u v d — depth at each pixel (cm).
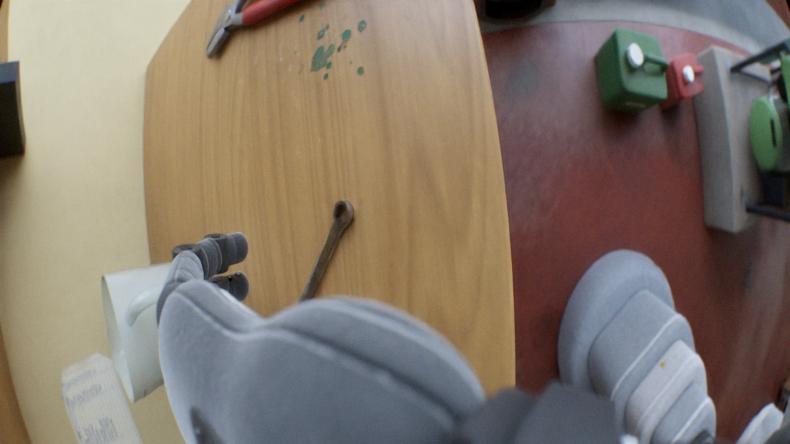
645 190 79.9
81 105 21.8
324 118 22.6
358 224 22.3
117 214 31.6
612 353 63.8
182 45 30.3
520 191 99.2
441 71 19.1
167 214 33.6
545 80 91.6
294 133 23.7
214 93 27.5
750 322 45.2
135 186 35.8
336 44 21.7
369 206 21.9
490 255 19.2
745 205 37.4
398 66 20.1
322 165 23.0
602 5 78.0
